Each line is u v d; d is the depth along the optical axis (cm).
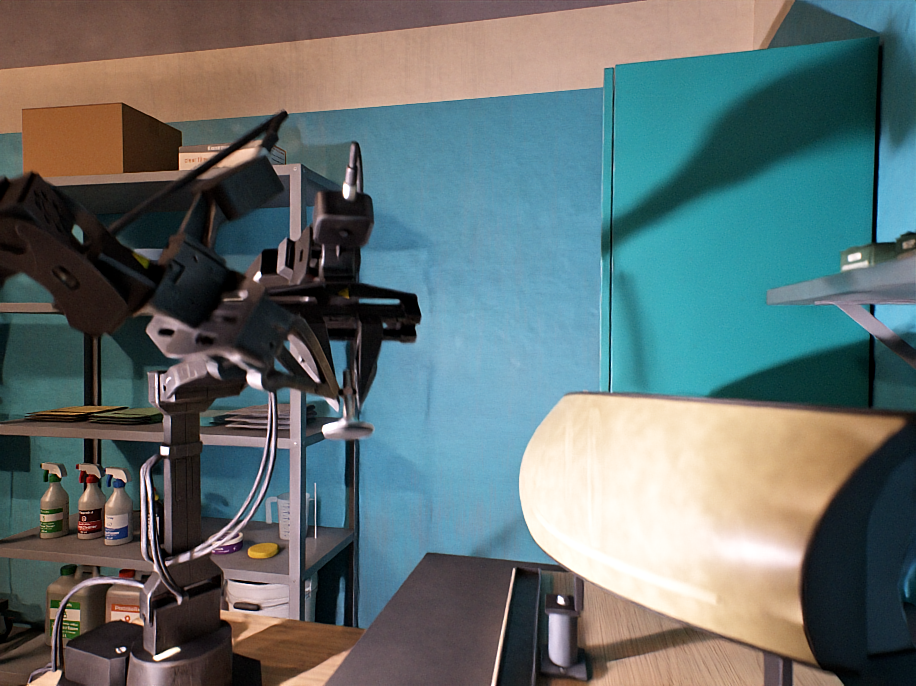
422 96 221.0
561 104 209.5
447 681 68.7
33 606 264.5
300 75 232.0
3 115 264.1
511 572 99.1
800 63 106.7
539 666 67.9
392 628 80.5
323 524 232.8
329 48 229.1
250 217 238.0
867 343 104.9
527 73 212.1
